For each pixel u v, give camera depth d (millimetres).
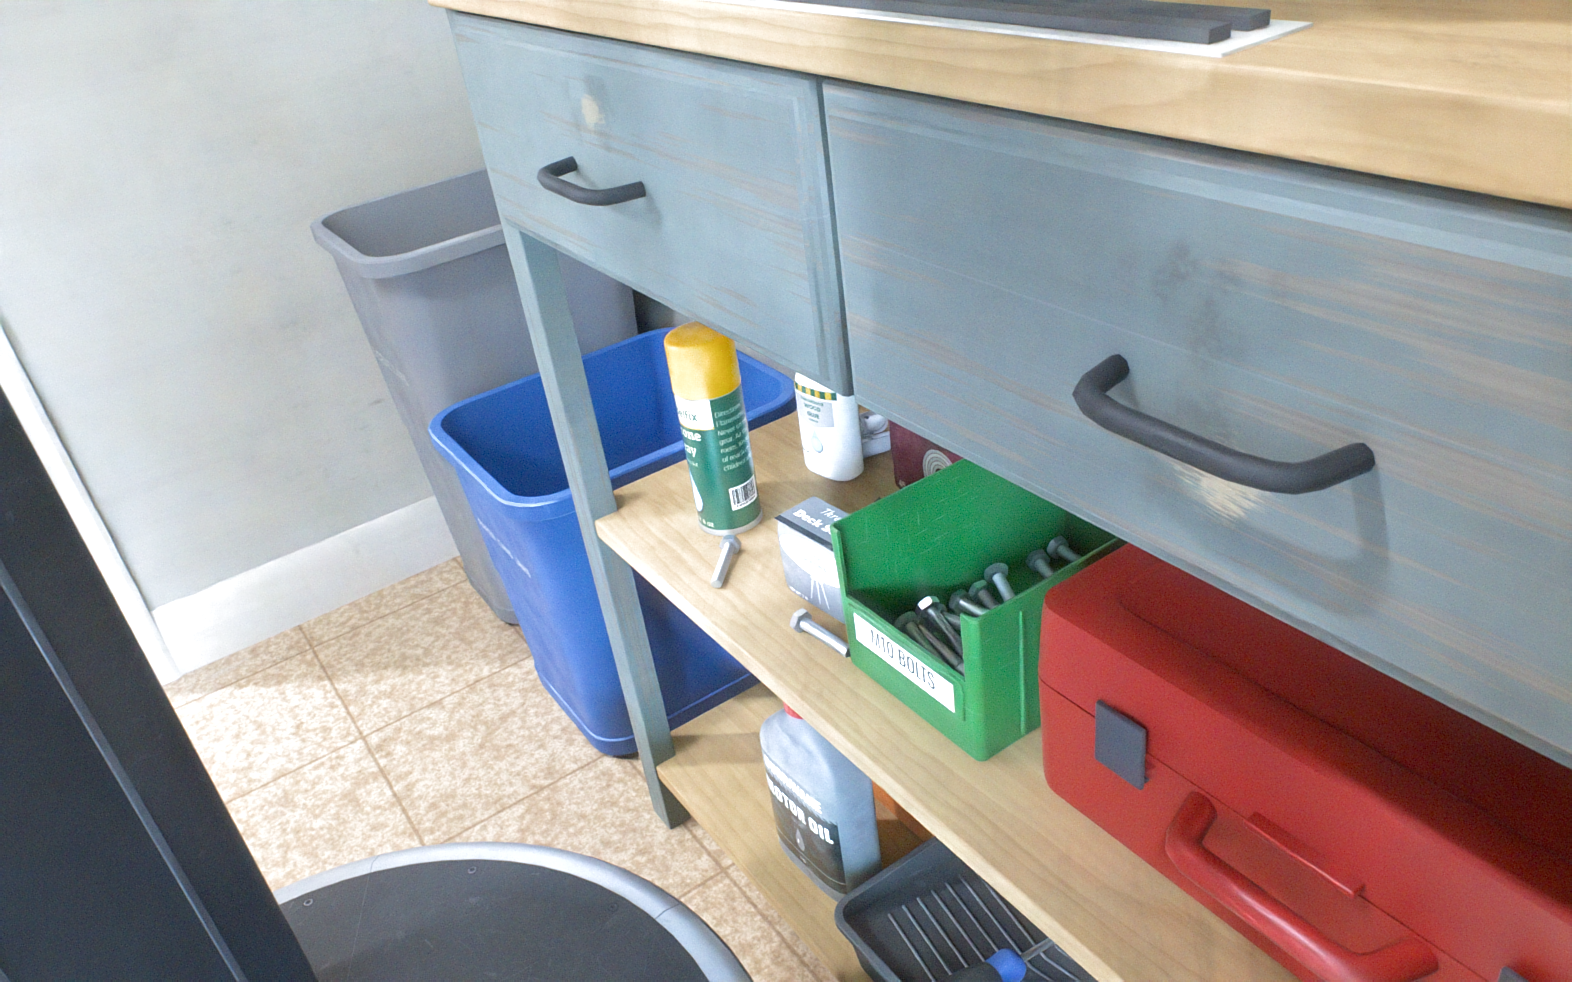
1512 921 479
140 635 1624
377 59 1532
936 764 775
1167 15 387
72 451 1504
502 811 1372
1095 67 380
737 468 1012
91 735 607
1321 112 322
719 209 629
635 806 1352
